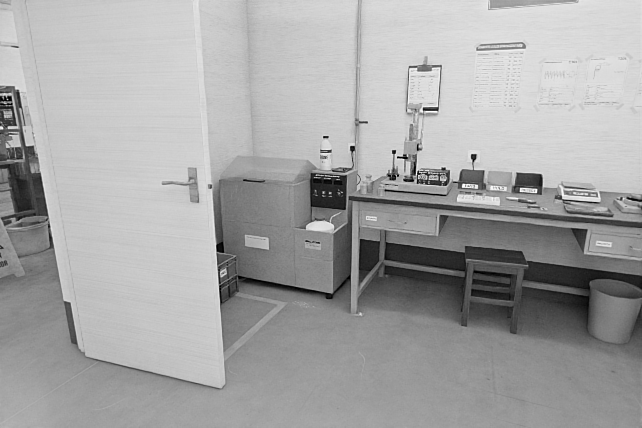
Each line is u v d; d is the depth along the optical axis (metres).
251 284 3.190
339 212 3.035
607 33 2.450
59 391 2.012
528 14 2.581
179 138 1.741
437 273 3.211
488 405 1.917
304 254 2.910
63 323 2.630
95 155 1.905
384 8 2.903
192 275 1.900
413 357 2.278
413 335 2.492
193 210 1.809
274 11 3.225
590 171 2.650
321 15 3.089
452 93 2.861
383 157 3.160
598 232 2.073
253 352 2.324
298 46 3.216
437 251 3.169
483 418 1.839
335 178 2.950
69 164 1.967
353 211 2.559
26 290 3.092
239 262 3.157
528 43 2.615
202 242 1.836
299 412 1.875
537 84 2.651
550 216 2.114
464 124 2.878
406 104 3.000
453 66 2.818
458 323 2.627
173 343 2.043
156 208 1.870
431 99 2.898
